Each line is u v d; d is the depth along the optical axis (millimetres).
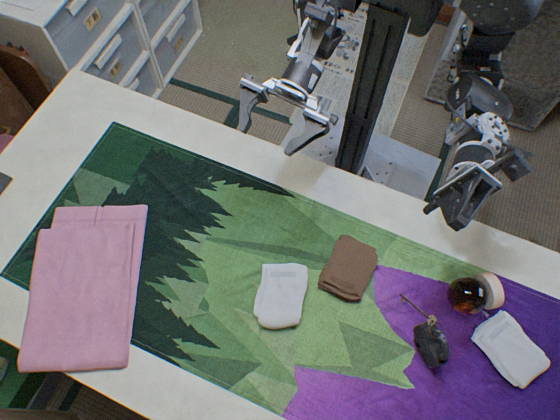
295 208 936
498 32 649
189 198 948
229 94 2018
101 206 941
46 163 989
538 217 1749
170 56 2102
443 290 859
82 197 951
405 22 758
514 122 1894
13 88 1467
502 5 591
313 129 698
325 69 2071
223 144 1006
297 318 816
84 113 1046
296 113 1965
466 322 832
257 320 838
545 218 1747
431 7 651
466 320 834
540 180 1820
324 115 701
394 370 798
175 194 952
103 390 788
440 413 767
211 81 2051
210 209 936
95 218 922
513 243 900
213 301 854
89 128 1028
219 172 974
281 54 2118
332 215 929
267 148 1001
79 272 871
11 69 1423
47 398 1459
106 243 896
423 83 2038
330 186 959
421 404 774
